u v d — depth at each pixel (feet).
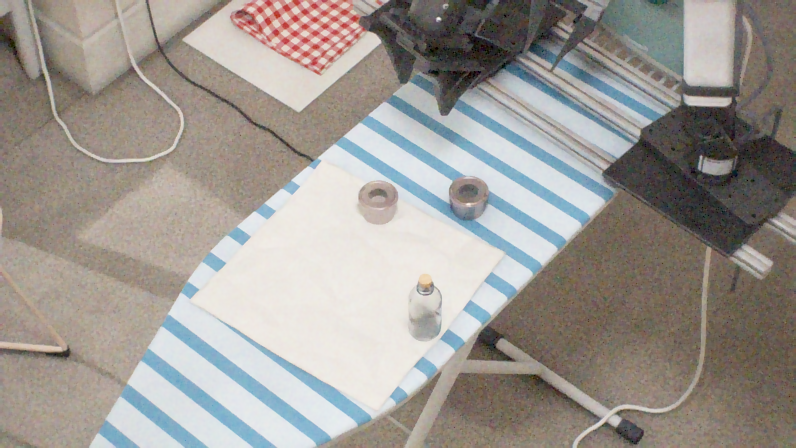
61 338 9.316
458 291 6.211
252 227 6.440
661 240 9.943
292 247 6.365
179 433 5.823
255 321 6.133
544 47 7.078
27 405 9.226
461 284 6.233
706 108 6.065
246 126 10.611
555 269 9.808
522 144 6.709
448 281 6.241
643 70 10.895
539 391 9.240
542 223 6.433
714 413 9.128
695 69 5.954
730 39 5.822
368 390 5.923
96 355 9.444
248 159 10.423
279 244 6.375
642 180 6.458
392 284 6.243
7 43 11.148
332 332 6.096
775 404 9.161
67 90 10.847
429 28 5.885
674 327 9.517
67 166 10.405
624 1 7.013
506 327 9.534
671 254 9.871
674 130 6.587
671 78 6.972
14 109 10.740
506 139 6.728
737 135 6.276
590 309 9.610
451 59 5.893
